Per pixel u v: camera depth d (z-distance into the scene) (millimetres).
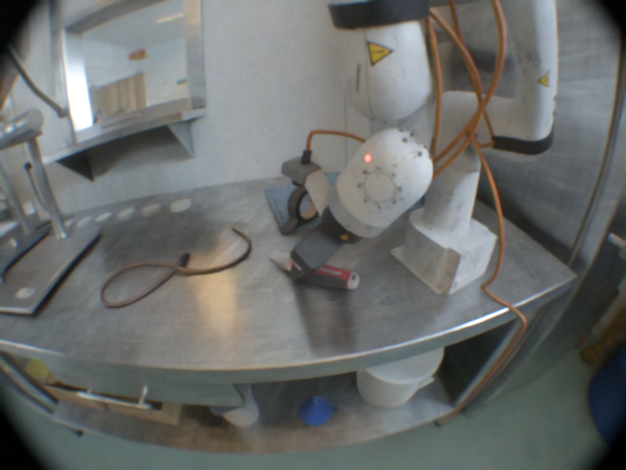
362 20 143
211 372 255
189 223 581
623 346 539
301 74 704
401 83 166
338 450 739
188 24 526
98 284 368
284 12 587
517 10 113
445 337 292
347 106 778
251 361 265
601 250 317
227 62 643
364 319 320
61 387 582
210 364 257
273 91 719
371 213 244
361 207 244
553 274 347
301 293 369
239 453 574
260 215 600
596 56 217
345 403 748
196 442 581
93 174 709
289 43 645
